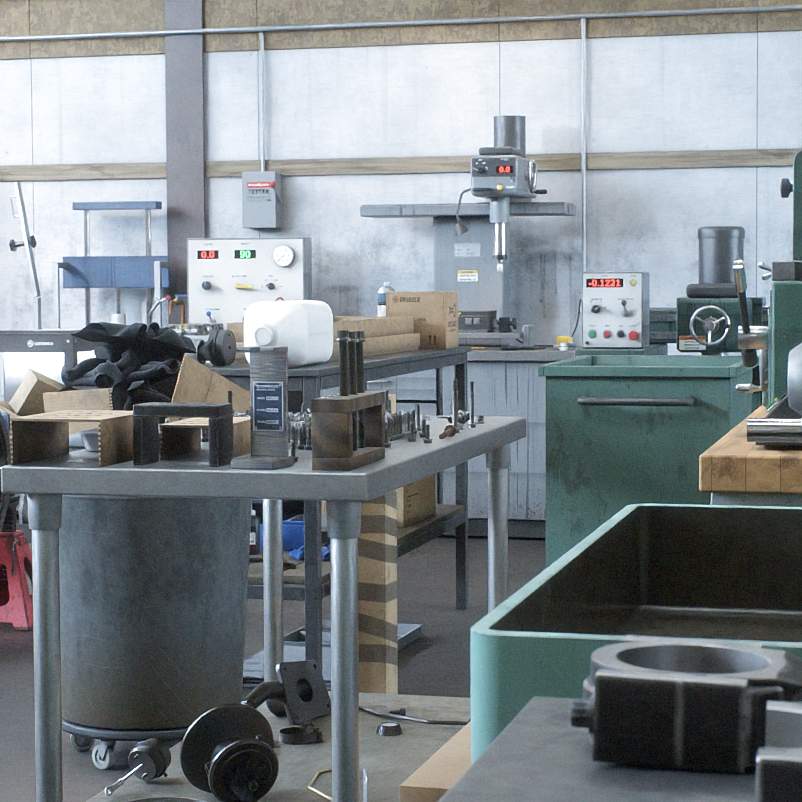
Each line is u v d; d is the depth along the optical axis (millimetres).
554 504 5951
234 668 4779
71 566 4654
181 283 9920
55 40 10035
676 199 9302
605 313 7929
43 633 3040
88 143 10035
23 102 10112
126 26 9934
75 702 4700
